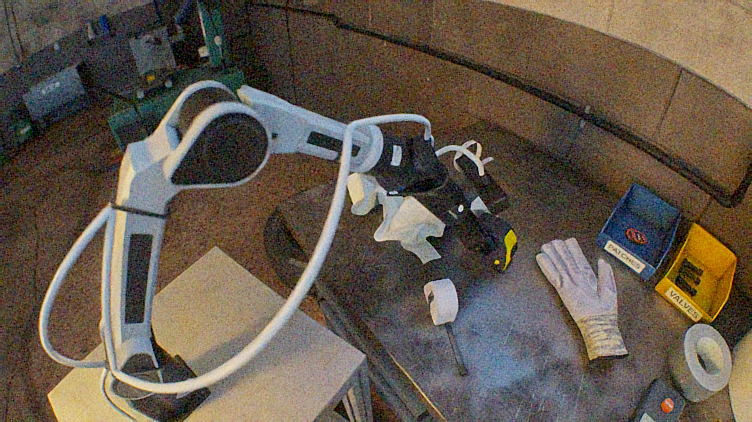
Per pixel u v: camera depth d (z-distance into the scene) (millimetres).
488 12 848
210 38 2179
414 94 1309
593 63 667
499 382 420
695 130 512
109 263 206
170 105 2079
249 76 3416
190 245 1779
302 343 451
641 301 494
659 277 528
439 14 1003
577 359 432
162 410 335
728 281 425
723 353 338
